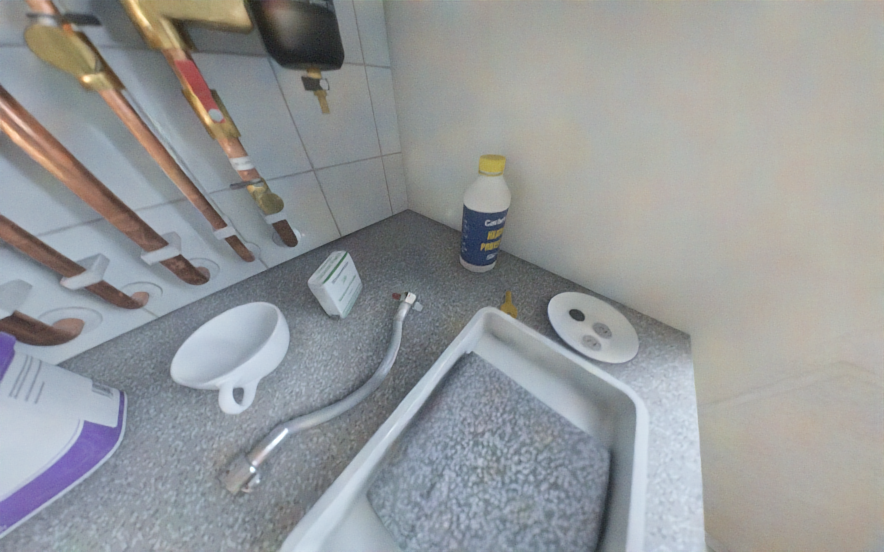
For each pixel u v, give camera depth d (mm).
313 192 368
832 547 381
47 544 128
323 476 163
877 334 239
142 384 215
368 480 157
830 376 284
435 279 346
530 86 246
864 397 269
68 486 148
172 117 219
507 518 136
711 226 201
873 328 239
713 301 228
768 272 188
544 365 228
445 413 179
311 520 124
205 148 249
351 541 135
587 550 124
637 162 216
